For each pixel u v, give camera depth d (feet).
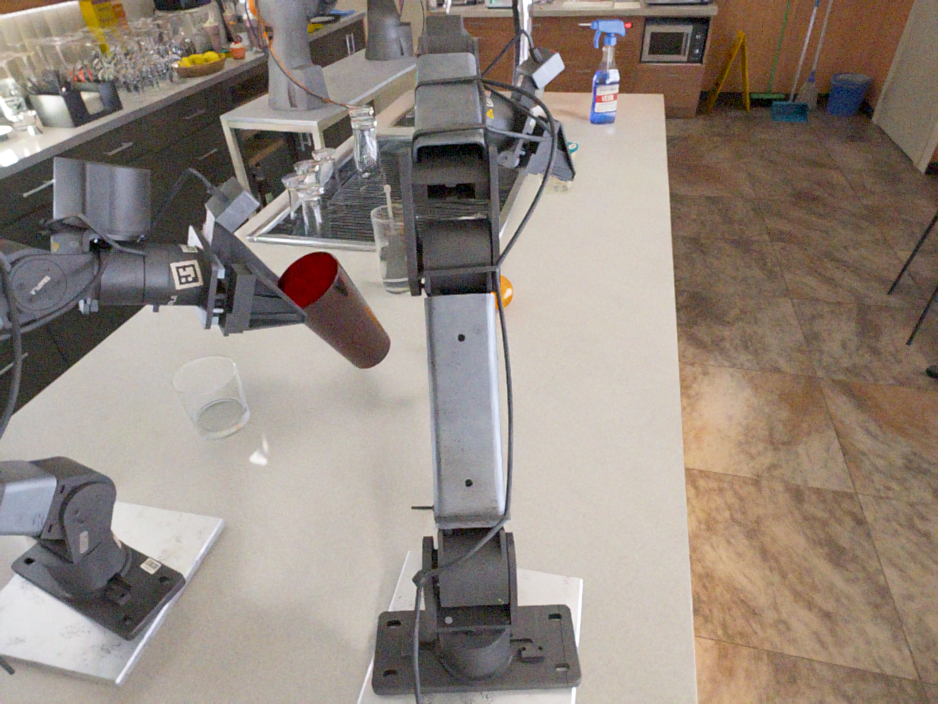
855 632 5.157
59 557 1.937
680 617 1.952
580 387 2.881
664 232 4.141
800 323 8.794
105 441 2.723
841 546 5.827
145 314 3.577
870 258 10.208
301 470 2.532
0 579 2.173
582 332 3.240
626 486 2.390
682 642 1.887
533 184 4.929
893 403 7.377
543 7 16.268
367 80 8.992
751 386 7.738
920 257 10.164
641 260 3.842
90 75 7.184
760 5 16.389
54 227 1.761
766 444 6.927
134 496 2.457
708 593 5.499
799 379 7.807
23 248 1.564
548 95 7.094
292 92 7.770
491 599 1.584
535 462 2.512
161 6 9.804
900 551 5.757
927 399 7.408
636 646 1.883
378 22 9.823
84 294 1.561
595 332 3.235
